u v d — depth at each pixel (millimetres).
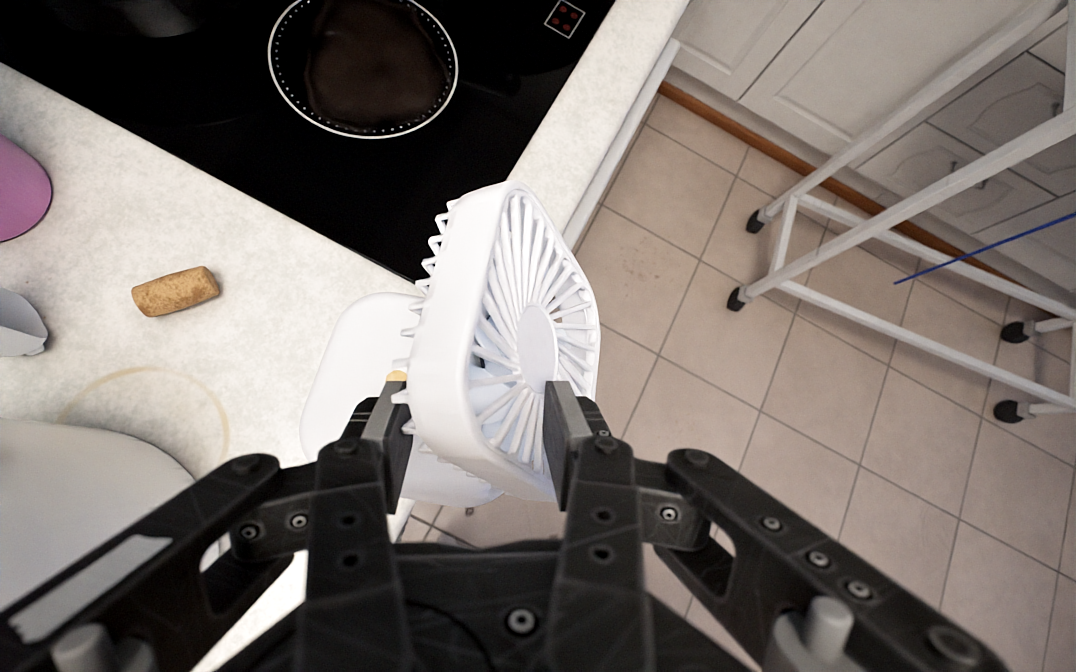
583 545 73
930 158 1304
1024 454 1509
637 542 74
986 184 1300
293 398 331
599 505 82
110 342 319
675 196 1494
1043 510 1477
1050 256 1398
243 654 62
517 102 406
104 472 228
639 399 1335
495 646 63
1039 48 1014
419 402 121
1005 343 1589
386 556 70
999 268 1585
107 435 277
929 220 1544
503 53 414
